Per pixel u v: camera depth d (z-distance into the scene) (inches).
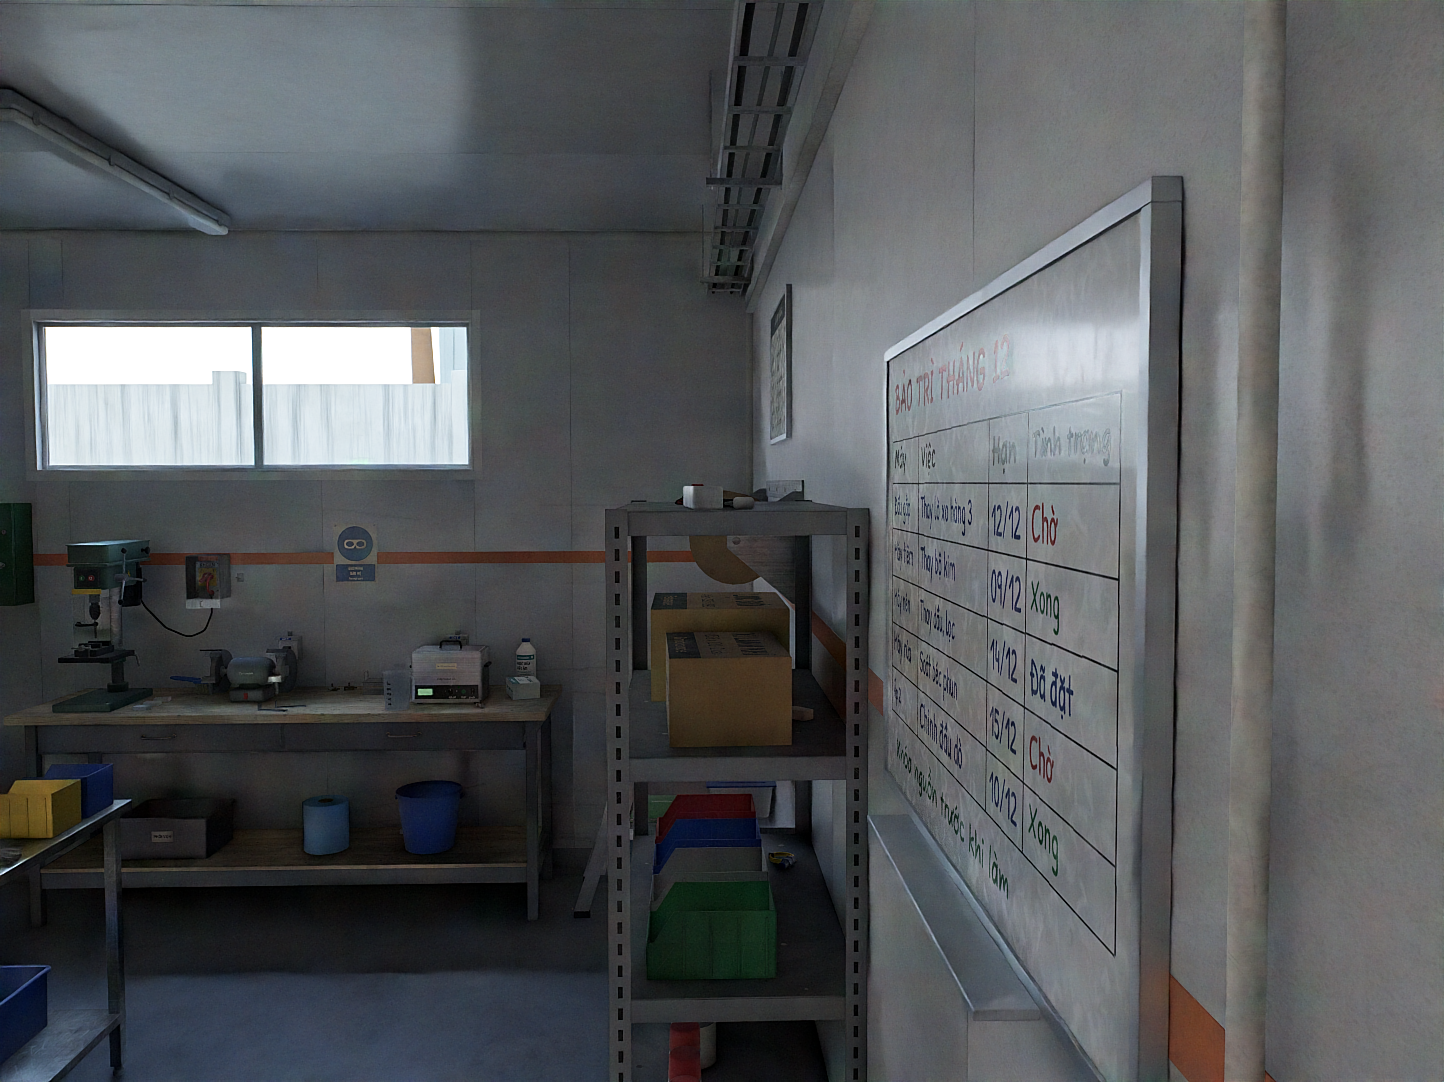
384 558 201.80
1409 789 18.87
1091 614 31.74
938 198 53.78
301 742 180.71
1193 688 26.91
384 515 201.48
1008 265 42.17
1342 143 20.71
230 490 200.49
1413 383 18.72
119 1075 135.63
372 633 202.42
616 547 73.88
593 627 203.51
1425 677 18.45
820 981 78.11
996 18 43.64
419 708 182.30
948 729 49.21
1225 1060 22.86
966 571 45.91
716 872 86.11
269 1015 150.87
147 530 200.41
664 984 77.72
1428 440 18.35
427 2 104.55
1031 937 37.43
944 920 43.33
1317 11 21.51
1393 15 19.20
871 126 73.01
